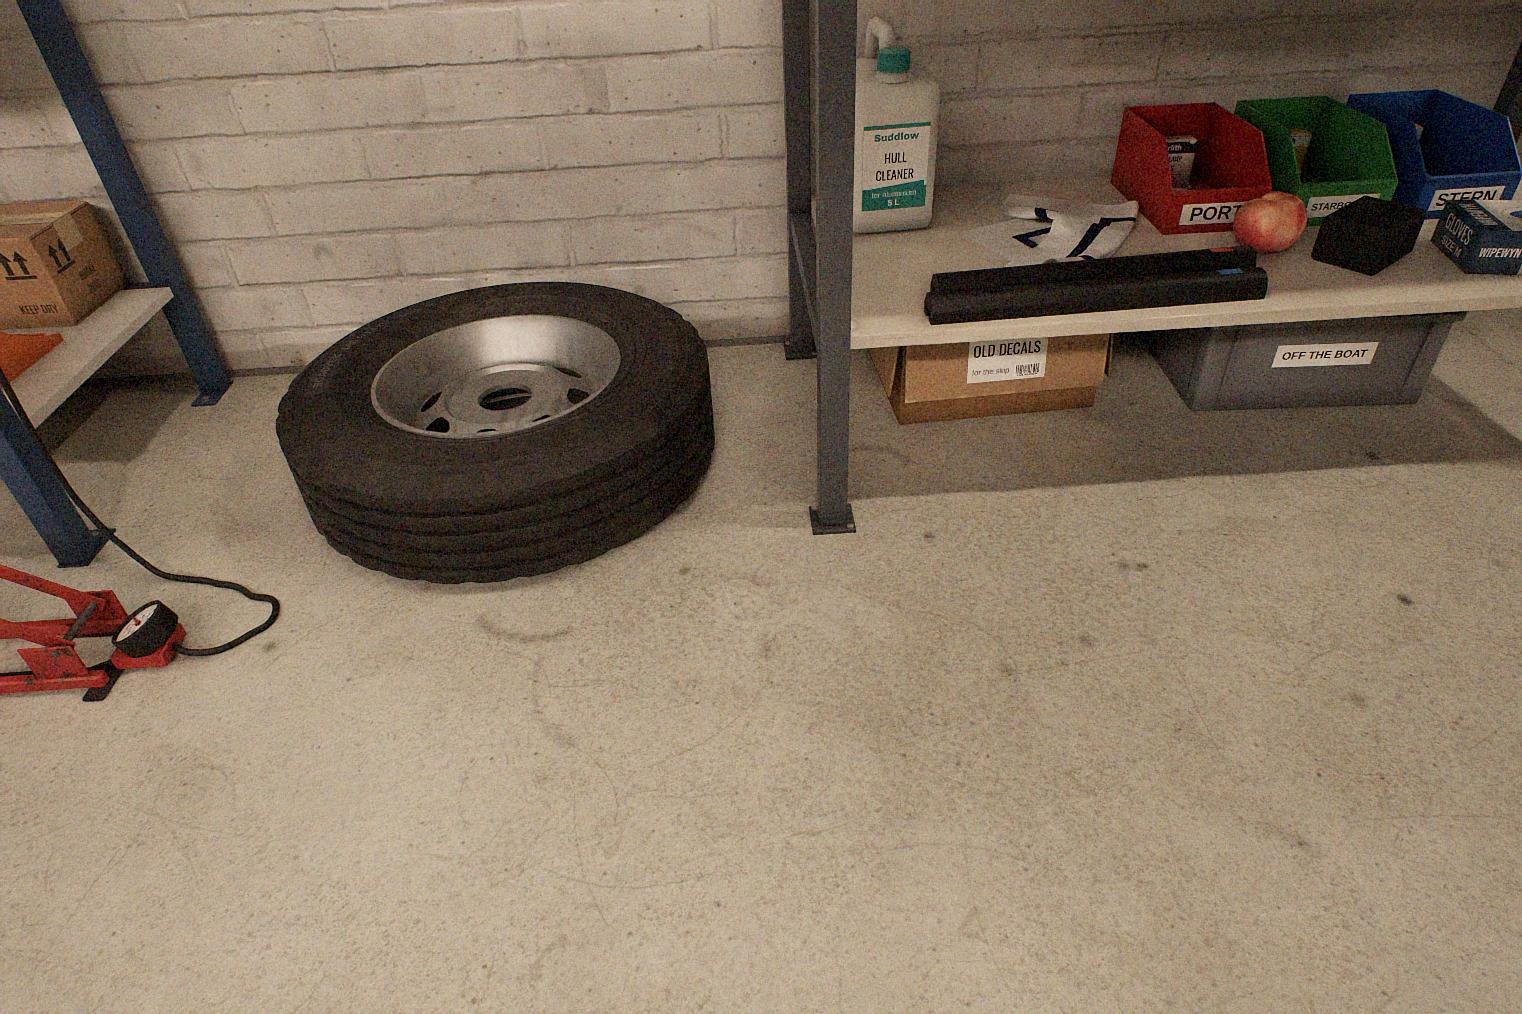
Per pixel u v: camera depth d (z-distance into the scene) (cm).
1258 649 114.1
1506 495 135.7
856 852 94.6
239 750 108.3
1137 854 93.1
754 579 128.1
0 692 115.7
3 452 124.2
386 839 98.1
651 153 160.1
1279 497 137.6
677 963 86.4
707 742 106.4
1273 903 88.5
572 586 128.5
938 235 145.0
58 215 148.8
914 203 143.2
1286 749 102.3
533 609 125.2
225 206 161.7
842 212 107.1
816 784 101.3
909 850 94.6
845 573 128.3
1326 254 130.1
